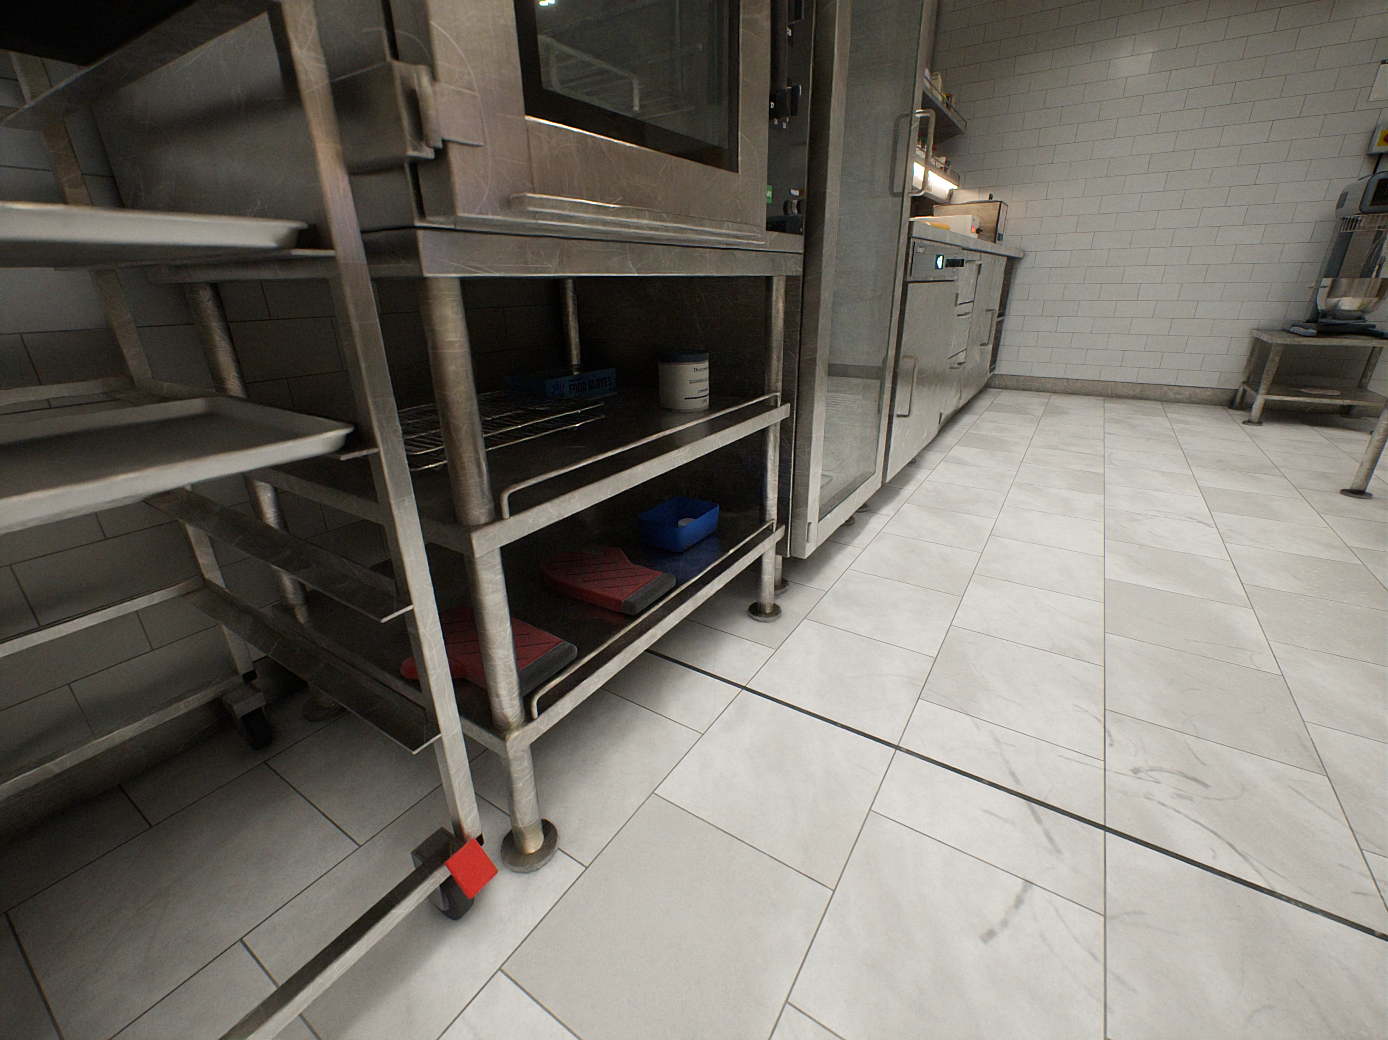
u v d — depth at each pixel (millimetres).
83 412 841
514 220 517
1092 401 3725
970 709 1092
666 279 1364
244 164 609
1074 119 3511
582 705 1117
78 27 446
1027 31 3502
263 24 520
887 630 1340
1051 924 729
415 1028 636
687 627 1363
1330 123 2987
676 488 1546
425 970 689
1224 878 781
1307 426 3052
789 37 937
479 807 903
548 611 999
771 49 743
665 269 787
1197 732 1030
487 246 555
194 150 655
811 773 956
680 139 690
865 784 934
